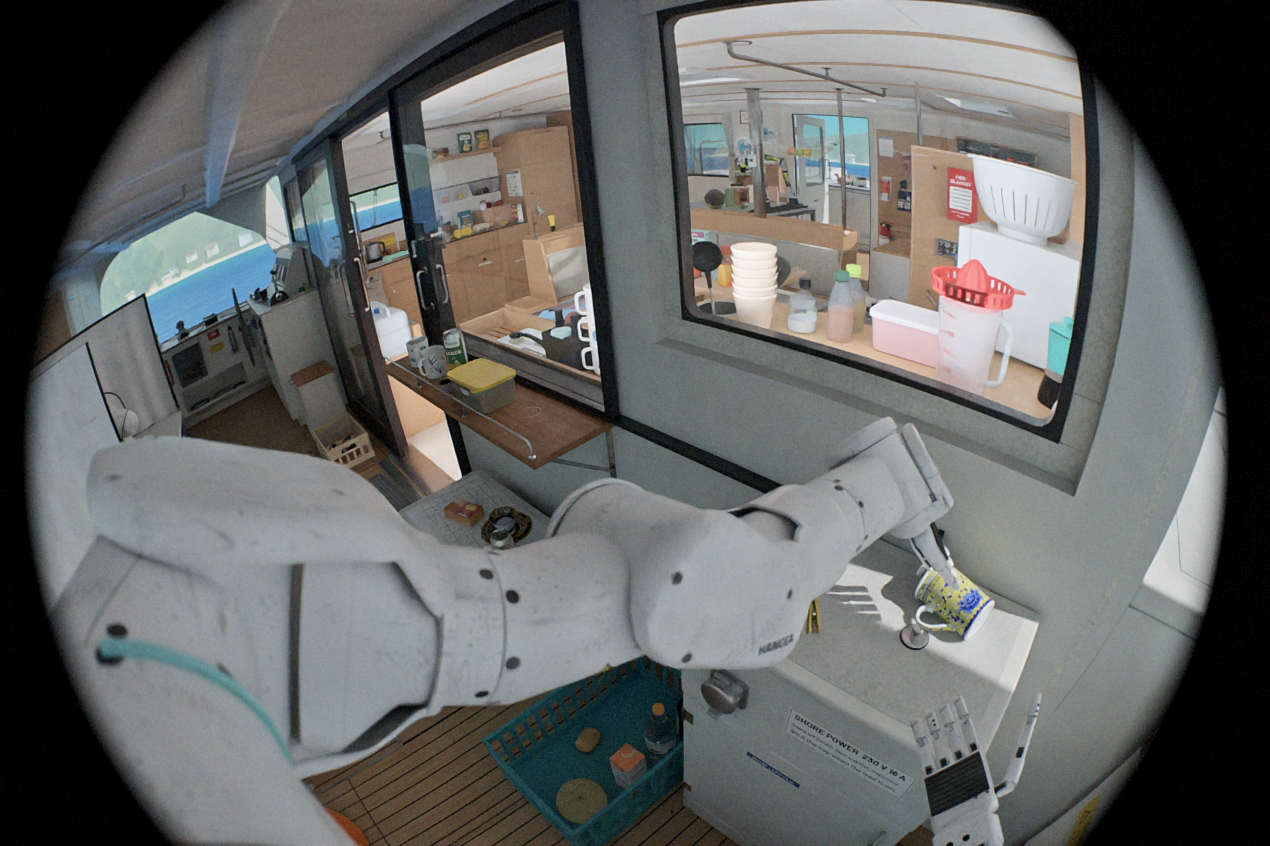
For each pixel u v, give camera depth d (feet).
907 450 1.712
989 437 2.406
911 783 2.005
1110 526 1.831
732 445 3.724
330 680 0.642
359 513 0.654
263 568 0.530
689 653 0.942
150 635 0.304
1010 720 2.644
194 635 0.370
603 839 4.065
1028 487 2.187
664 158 3.198
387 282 13.932
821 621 2.588
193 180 6.739
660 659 0.919
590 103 3.216
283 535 0.531
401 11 2.837
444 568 0.782
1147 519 1.633
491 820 4.356
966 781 1.364
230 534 0.469
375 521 0.670
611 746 5.066
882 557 2.904
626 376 4.255
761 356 3.387
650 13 2.634
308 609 0.608
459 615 0.766
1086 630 2.062
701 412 3.813
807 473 3.325
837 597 2.708
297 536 0.548
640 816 4.370
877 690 2.173
